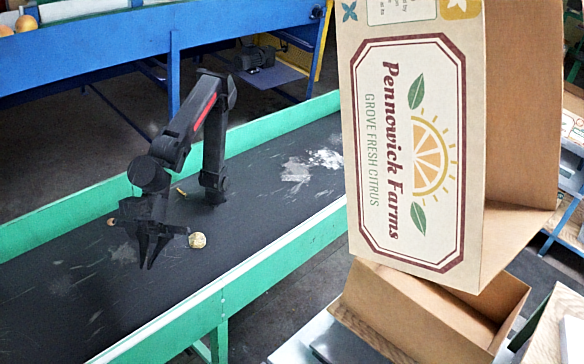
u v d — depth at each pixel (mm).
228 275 1014
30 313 824
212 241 1137
